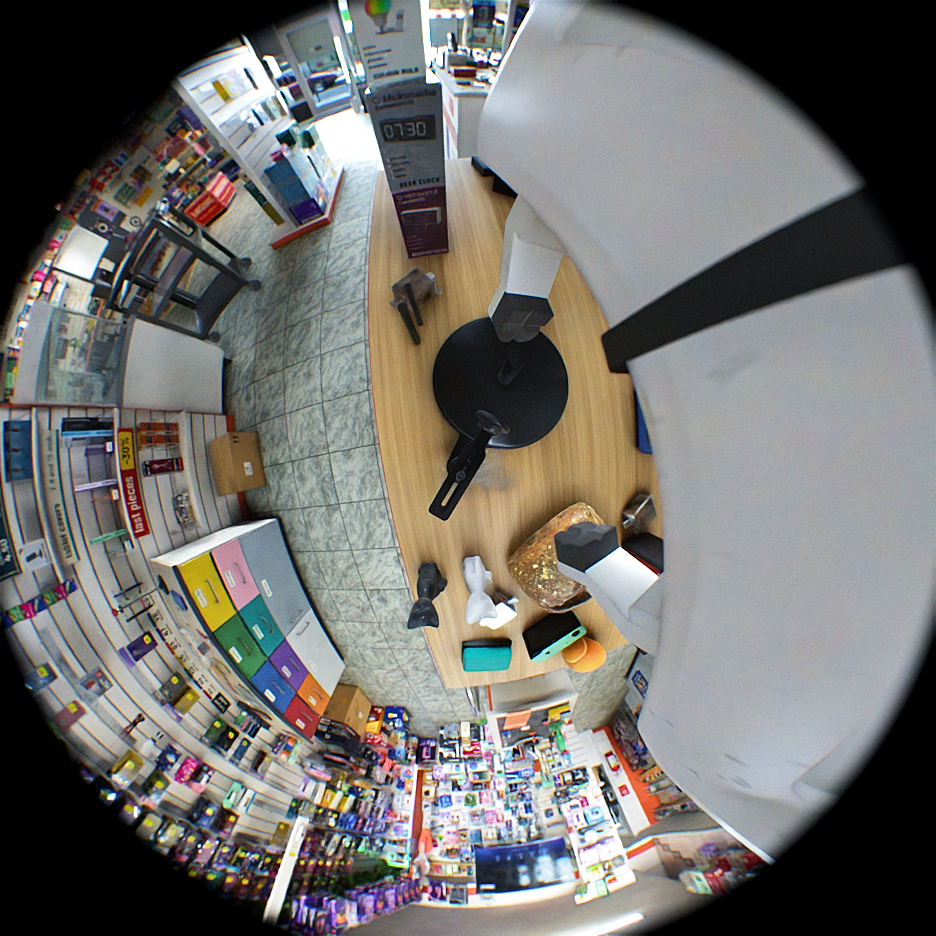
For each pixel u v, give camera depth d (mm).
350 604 1312
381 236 232
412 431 284
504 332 68
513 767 1096
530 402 273
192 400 703
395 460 289
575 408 290
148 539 359
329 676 1082
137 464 335
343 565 1266
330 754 767
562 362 267
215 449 859
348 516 1221
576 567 60
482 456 196
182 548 546
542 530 297
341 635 1356
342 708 1169
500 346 261
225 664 425
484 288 259
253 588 786
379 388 274
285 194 450
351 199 845
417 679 1457
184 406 645
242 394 1059
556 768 1026
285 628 908
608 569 54
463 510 303
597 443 299
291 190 444
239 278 705
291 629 953
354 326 1062
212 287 694
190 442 705
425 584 260
